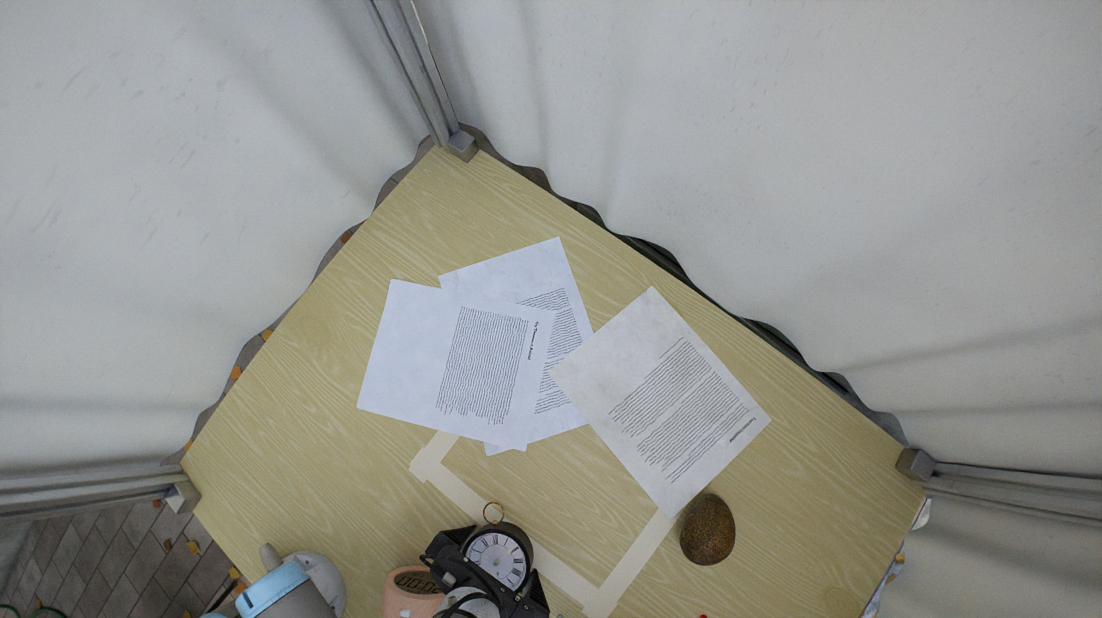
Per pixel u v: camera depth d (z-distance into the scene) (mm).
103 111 264
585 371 583
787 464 539
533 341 596
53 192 252
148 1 235
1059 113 137
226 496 556
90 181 278
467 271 627
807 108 258
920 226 264
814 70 235
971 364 342
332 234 636
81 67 228
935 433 475
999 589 330
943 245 270
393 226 653
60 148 242
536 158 640
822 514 519
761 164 336
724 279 528
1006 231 219
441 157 681
